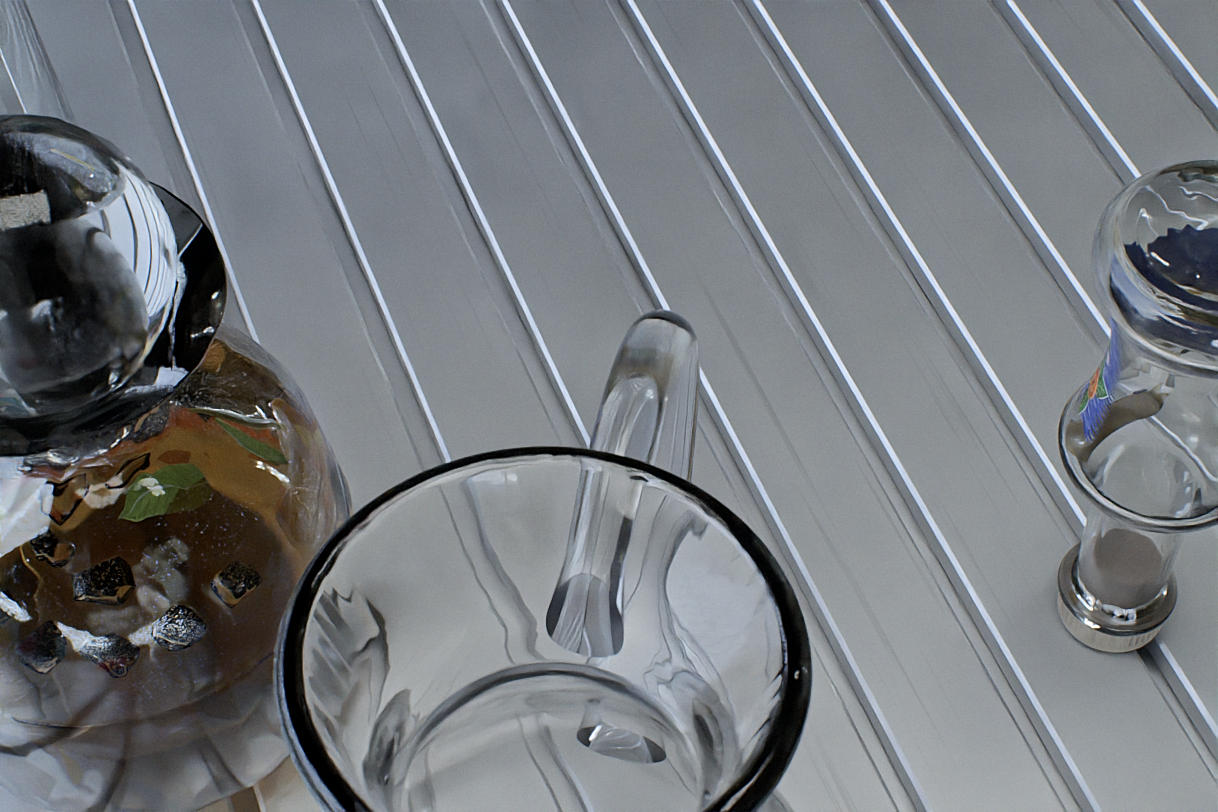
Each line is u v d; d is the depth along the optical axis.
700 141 0.872
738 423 0.774
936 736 0.696
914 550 0.740
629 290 0.813
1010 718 0.700
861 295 0.809
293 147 0.877
